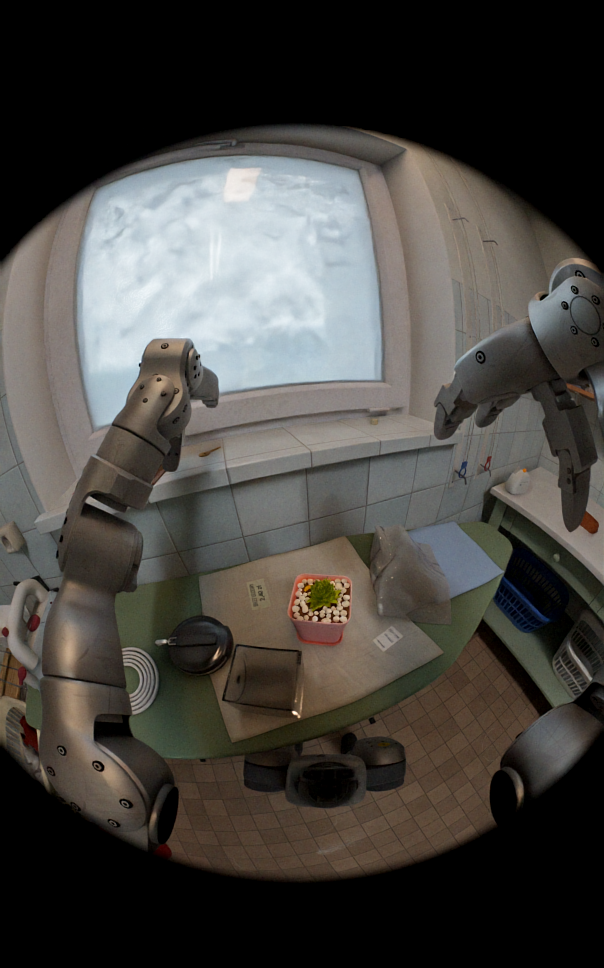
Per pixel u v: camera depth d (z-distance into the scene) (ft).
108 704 0.240
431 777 1.344
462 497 2.416
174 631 1.044
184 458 1.520
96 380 1.260
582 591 1.179
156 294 1.092
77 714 0.172
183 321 1.292
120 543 0.491
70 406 1.196
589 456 0.201
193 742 0.606
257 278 1.264
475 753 1.407
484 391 0.359
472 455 2.123
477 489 2.471
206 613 1.230
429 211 0.681
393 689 0.804
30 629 0.662
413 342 1.826
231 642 1.013
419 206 0.701
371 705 0.757
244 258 1.140
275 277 1.293
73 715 0.164
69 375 1.075
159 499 1.259
